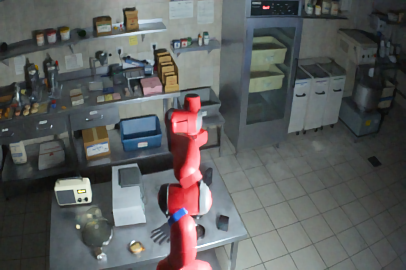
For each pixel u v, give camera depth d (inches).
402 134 186.47
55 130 127.68
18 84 132.47
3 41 126.31
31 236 120.75
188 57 161.70
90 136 144.81
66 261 72.30
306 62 177.72
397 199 141.23
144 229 81.82
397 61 185.37
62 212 84.34
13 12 122.42
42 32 126.47
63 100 131.26
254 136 159.29
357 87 170.14
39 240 119.78
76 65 144.83
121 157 147.33
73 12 133.33
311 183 151.48
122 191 83.40
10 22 123.87
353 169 159.53
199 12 152.50
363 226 129.59
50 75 133.74
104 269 72.09
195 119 60.99
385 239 122.77
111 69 150.73
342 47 177.68
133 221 81.23
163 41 153.78
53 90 134.07
